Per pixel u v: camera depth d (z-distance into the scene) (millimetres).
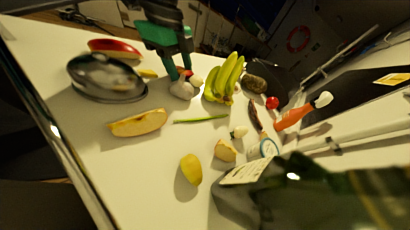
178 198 169
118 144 163
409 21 1012
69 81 170
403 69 357
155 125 189
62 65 176
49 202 219
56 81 162
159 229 144
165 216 152
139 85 195
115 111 181
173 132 215
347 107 378
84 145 145
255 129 386
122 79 169
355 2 1536
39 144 562
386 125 190
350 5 1648
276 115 571
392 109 250
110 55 219
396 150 174
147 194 153
